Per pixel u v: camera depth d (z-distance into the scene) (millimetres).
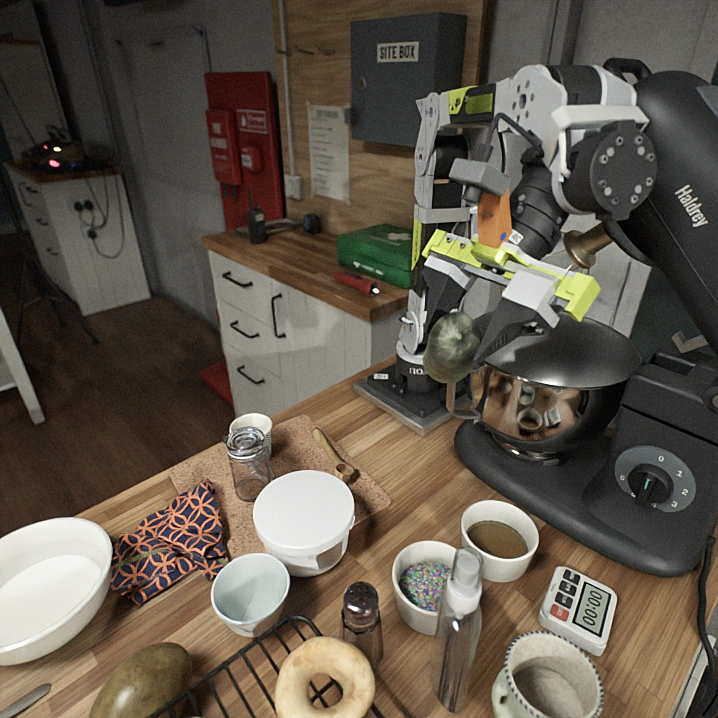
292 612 527
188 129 2512
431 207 671
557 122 370
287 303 1523
